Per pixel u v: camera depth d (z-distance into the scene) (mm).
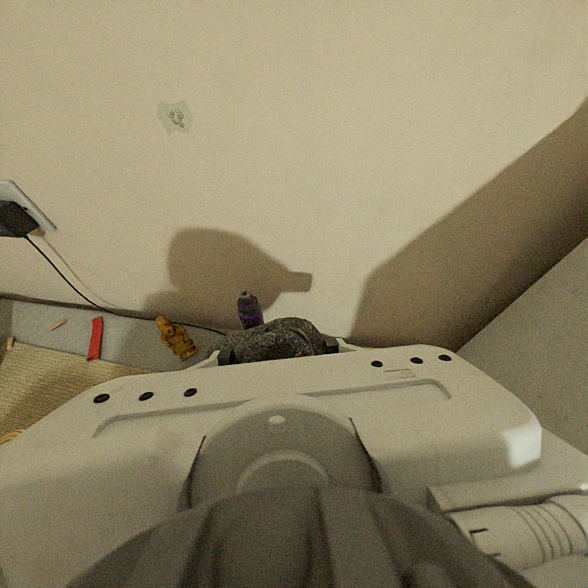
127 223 370
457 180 245
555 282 245
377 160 243
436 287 364
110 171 304
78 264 480
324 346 186
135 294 534
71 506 64
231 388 110
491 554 61
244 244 362
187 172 288
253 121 235
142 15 191
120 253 430
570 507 62
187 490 76
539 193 241
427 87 195
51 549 65
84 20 199
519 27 164
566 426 219
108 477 64
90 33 205
